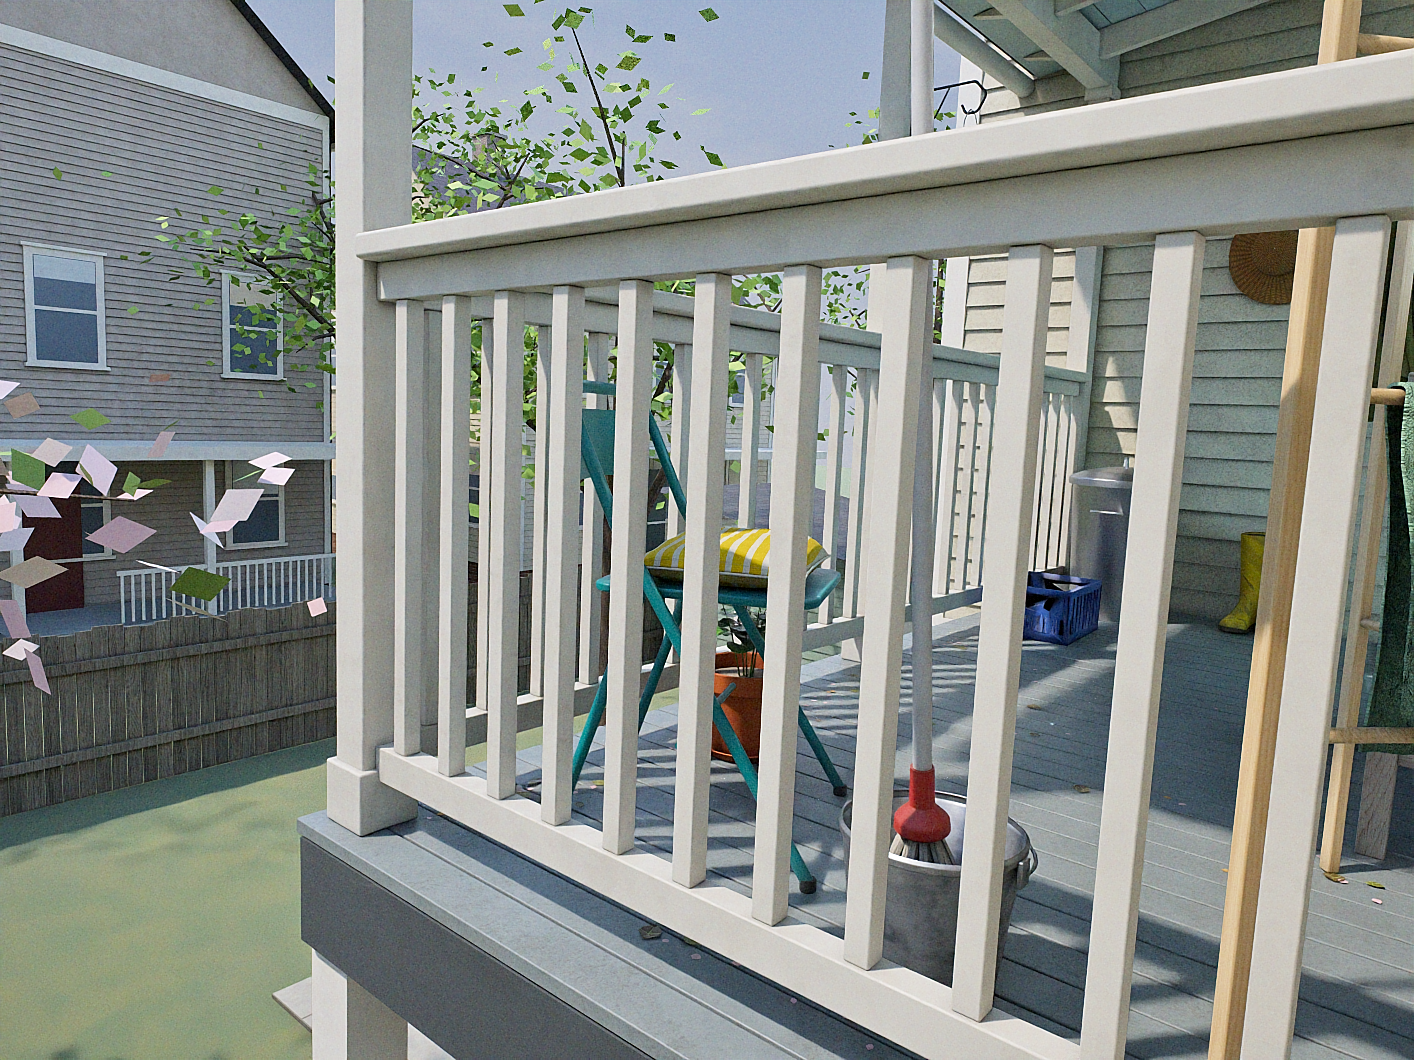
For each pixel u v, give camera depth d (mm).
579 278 1227
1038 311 856
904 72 2731
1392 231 3399
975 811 922
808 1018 1170
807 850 1632
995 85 4373
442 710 1497
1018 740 2263
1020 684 2767
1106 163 802
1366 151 687
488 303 1733
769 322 2319
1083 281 4096
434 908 1407
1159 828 1787
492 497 1382
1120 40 3779
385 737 1637
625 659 1226
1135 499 809
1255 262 3643
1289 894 753
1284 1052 762
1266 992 767
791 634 1060
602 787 1871
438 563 1716
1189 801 1924
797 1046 1117
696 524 1131
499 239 1278
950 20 3614
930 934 1115
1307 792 740
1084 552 3803
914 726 1149
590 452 1521
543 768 1344
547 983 1245
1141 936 1396
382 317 1550
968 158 839
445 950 1391
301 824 1663
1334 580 720
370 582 1584
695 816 1168
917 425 970
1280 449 912
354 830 1617
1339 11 856
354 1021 1650
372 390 1550
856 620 2873
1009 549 884
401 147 1544
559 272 1251
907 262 933
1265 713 930
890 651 976
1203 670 3030
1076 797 1921
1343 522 715
